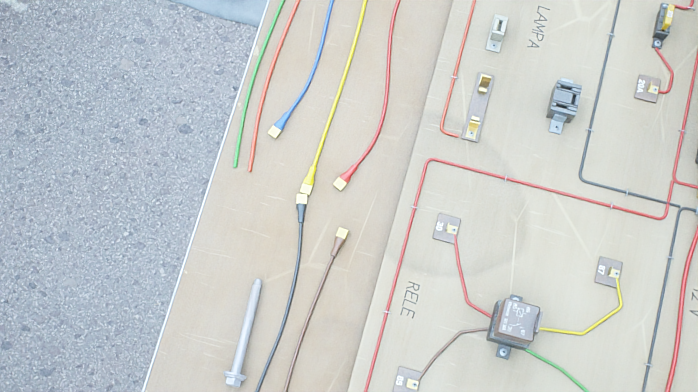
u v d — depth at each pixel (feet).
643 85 2.746
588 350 2.572
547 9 2.807
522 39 2.786
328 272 2.669
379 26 2.846
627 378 2.555
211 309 2.643
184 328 2.631
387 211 2.712
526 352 2.570
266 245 2.687
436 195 2.673
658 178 2.687
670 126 2.724
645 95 2.739
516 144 2.709
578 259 2.631
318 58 2.812
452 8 2.808
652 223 2.656
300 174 2.737
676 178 2.687
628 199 2.672
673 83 2.755
